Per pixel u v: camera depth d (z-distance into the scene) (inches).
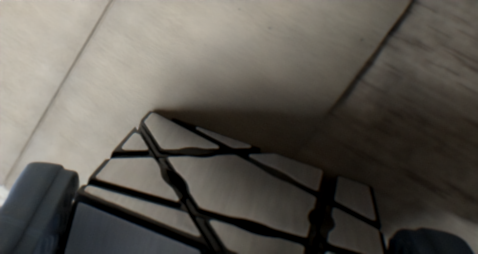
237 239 4.40
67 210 5.06
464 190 5.79
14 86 7.19
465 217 5.81
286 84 6.13
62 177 5.06
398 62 5.86
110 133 6.84
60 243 4.78
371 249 4.71
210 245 4.35
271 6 6.10
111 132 6.83
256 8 6.15
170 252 4.35
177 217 4.52
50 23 6.94
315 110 6.06
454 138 5.77
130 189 4.79
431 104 5.81
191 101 6.48
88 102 6.89
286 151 6.20
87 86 6.87
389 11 5.74
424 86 5.81
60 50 6.94
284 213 4.96
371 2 5.78
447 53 5.71
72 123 6.99
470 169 5.75
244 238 4.44
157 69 6.57
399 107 5.90
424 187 5.91
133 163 5.23
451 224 5.86
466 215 5.81
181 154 5.71
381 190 6.04
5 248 4.00
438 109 5.79
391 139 5.96
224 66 6.32
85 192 4.58
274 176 5.74
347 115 6.07
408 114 5.88
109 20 6.70
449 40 5.69
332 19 5.92
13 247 4.03
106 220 4.49
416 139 5.88
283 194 5.30
